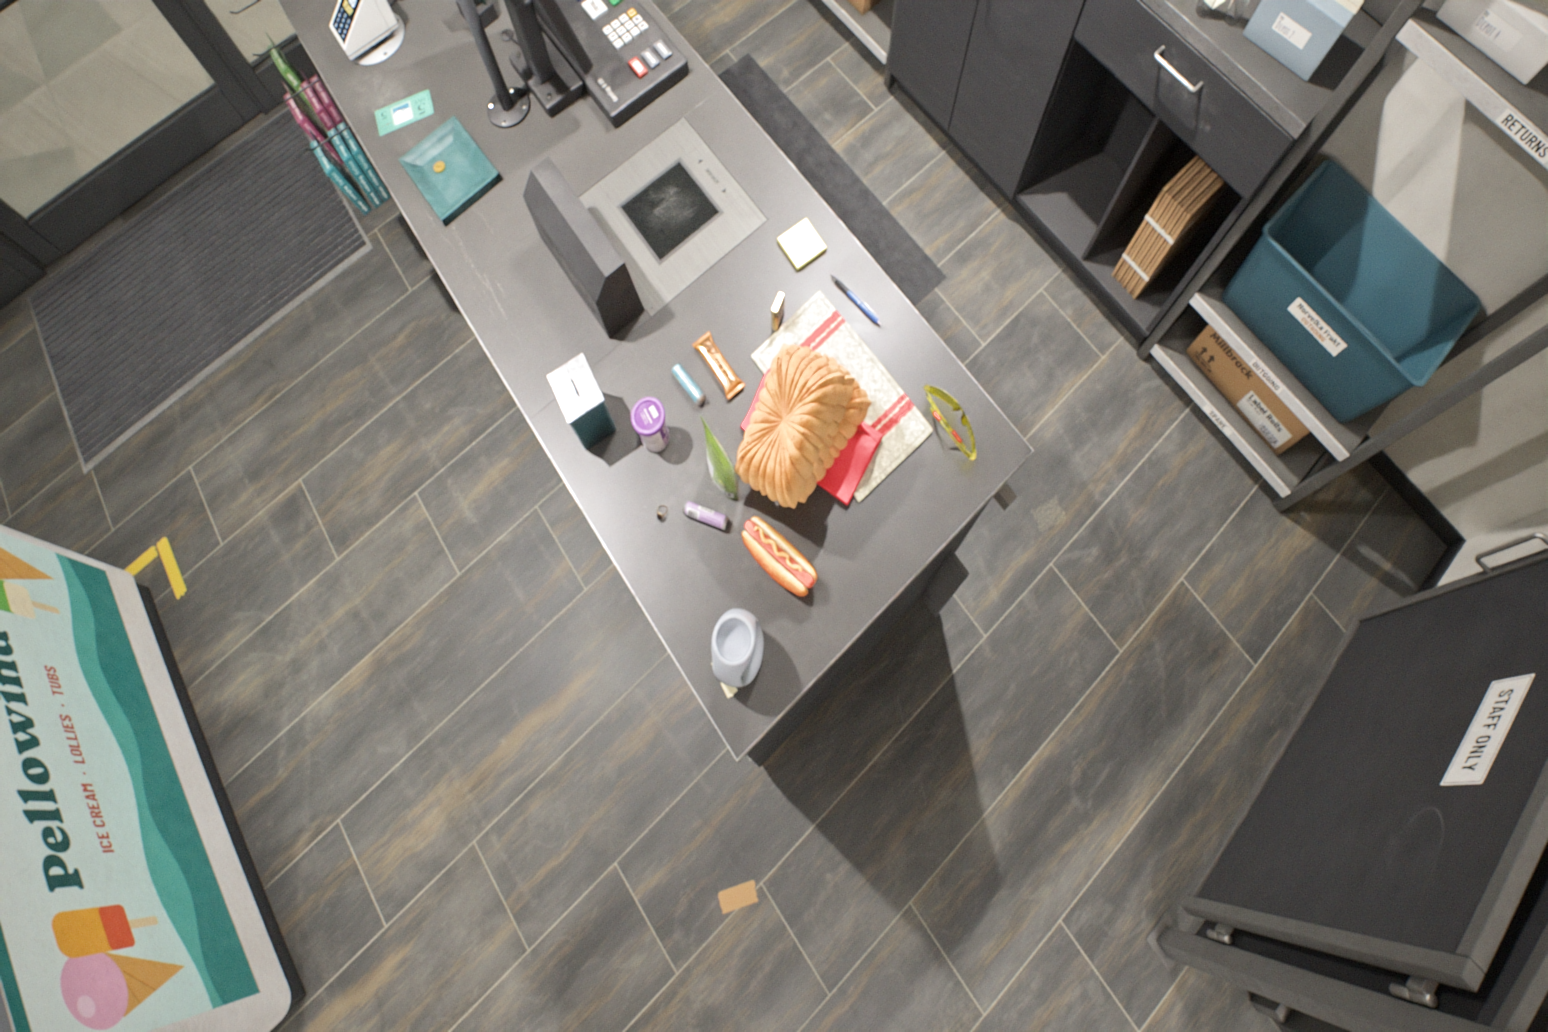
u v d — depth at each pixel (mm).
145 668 1918
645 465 1276
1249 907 1539
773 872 1915
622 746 2017
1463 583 1625
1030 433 2292
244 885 1812
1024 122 2207
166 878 1596
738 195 1451
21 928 1229
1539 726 1172
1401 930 1147
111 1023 1287
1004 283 2462
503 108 1514
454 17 1617
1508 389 1797
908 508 1246
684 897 1898
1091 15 1819
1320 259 2003
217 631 2125
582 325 1364
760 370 1330
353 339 2426
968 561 2167
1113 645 2086
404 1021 1812
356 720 2043
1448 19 1273
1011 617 2115
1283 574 2144
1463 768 1264
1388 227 1815
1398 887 1214
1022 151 2280
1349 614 2104
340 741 2026
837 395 1107
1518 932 1042
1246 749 1993
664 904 1893
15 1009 1143
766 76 2756
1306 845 1513
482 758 2010
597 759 2007
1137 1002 1809
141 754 1734
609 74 1510
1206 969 1647
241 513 2239
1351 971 1263
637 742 2019
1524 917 1051
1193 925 1861
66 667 1660
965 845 1929
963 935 1863
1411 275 1824
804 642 1178
